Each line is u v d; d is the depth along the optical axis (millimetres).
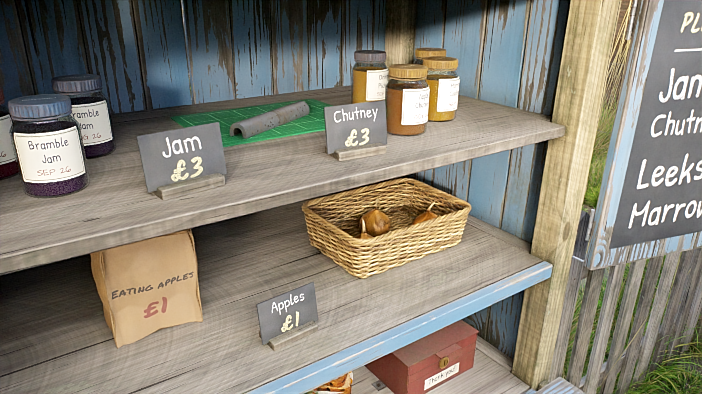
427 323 850
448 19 1169
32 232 527
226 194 624
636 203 1000
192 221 579
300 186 651
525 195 1098
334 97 1143
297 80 1197
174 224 568
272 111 900
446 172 1276
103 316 852
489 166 1161
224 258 1033
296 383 721
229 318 851
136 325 784
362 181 703
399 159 753
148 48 994
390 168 725
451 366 1138
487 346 1263
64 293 913
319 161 741
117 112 998
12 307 873
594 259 1017
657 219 1037
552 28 968
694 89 944
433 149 799
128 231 542
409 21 1250
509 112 1030
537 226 1039
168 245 773
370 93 1012
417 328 839
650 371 2178
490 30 1083
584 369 2148
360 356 780
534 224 1095
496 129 911
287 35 1148
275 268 999
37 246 500
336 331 822
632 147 943
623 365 1986
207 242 1095
